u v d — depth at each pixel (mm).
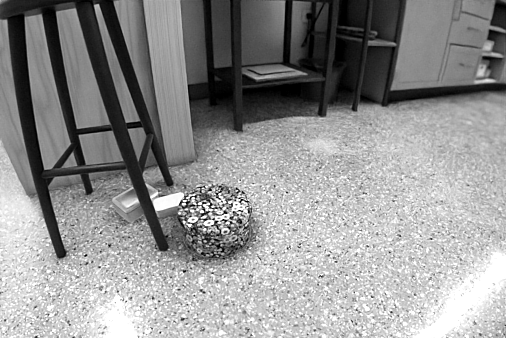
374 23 1533
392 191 899
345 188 919
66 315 530
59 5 414
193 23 1484
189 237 669
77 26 708
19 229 751
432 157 1096
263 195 895
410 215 794
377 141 1218
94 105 853
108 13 562
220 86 1756
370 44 1344
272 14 1626
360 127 1349
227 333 518
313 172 1004
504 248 647
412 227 750
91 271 638
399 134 1287
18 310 524
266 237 741
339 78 1608
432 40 1509
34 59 700
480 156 1109
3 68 670
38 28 662
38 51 694
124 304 566
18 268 626
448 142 1225
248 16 1580
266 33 1682
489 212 783
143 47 823
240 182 958
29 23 643
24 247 690
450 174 982
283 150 1146
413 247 686
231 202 712
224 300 583
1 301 537
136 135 970
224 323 536
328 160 1075
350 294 583
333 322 529
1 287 570
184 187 937
